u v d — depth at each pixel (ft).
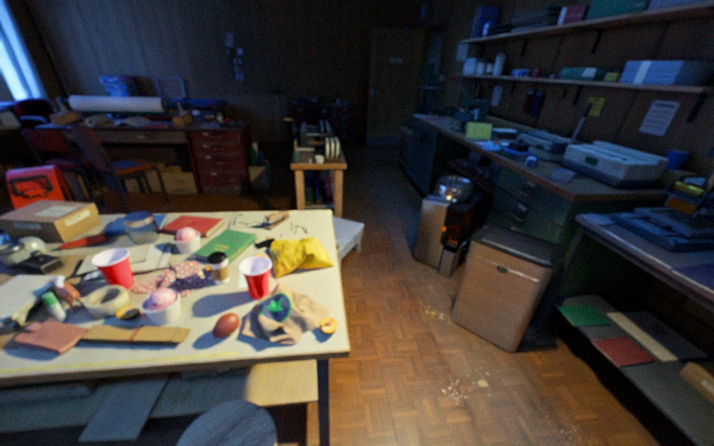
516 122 9.792
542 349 5.822
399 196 12.535
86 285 3.276
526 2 9.174
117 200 11.219
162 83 18.401
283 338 2.660
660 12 4.942
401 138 15.644
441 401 4.838
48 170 6.682
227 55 18.092
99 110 10.729
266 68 18.669
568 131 7.804
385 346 5.756
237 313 2.987
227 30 17.490
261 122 20.062
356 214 10.863
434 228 7.587
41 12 16.135
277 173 14.621
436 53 19.390
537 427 4.534
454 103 14.034
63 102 10.557
